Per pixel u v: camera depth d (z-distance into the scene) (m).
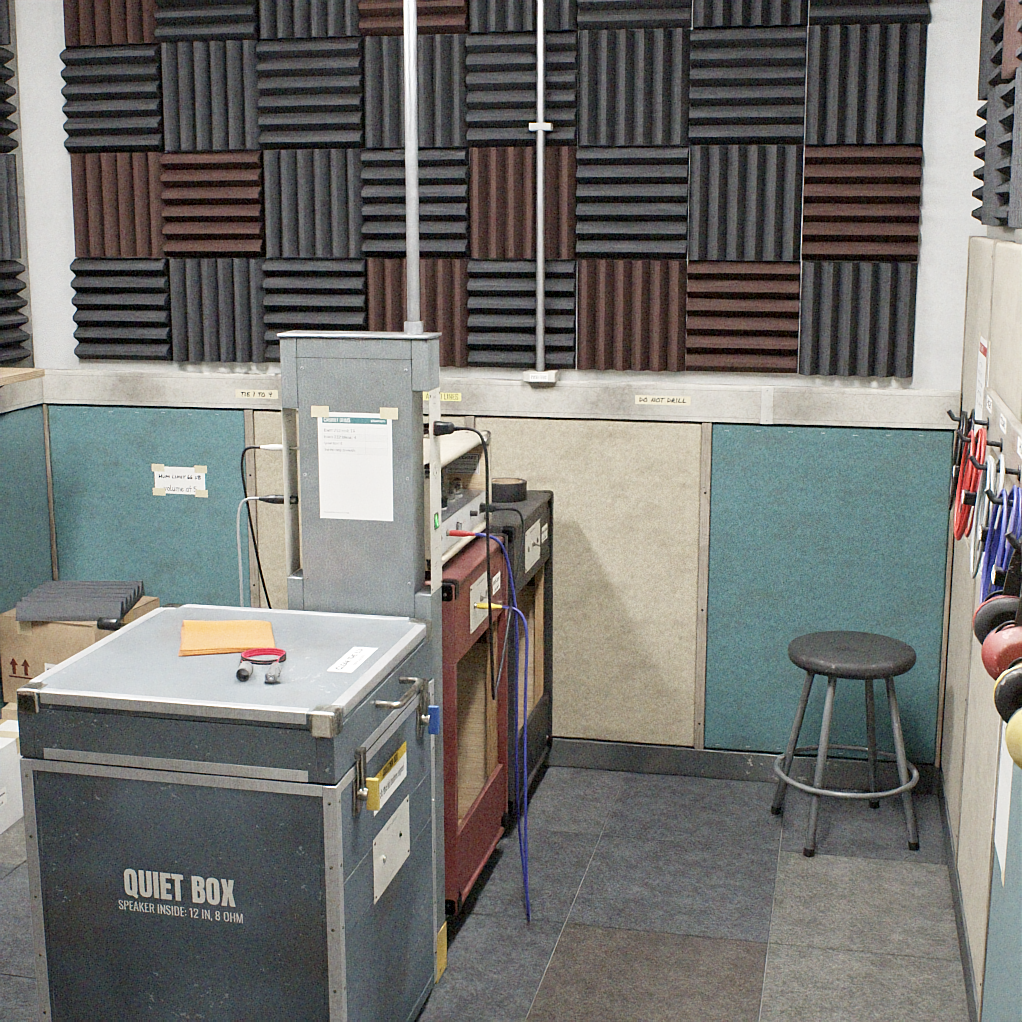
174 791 2.453
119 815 2.485
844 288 3.908
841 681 4.105
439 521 2.979
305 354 2.904
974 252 3.698
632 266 4.039
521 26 3.981
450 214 4.090
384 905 2.679
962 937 3.183
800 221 3.921
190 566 4.472
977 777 3.076
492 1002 3.030
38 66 4.322
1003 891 2.536
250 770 2.413
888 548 4.008
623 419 4.131
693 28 3.904
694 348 4.022
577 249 4.033
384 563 2.950
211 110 4.216
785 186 3.904
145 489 4.456
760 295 3.967
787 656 4.125
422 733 2.867
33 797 2.514
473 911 3.429
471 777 3.673
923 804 4.040
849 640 3.811
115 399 4.413
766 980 3.113
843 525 4.023
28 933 3.314
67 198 4.380
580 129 3.986
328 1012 2.469
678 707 4.221
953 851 3.543
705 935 3.311
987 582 2.218
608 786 4.179
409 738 2.795
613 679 4.248
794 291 3.929
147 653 2.690
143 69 4.205
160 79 4.232
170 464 4.423
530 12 3.941
